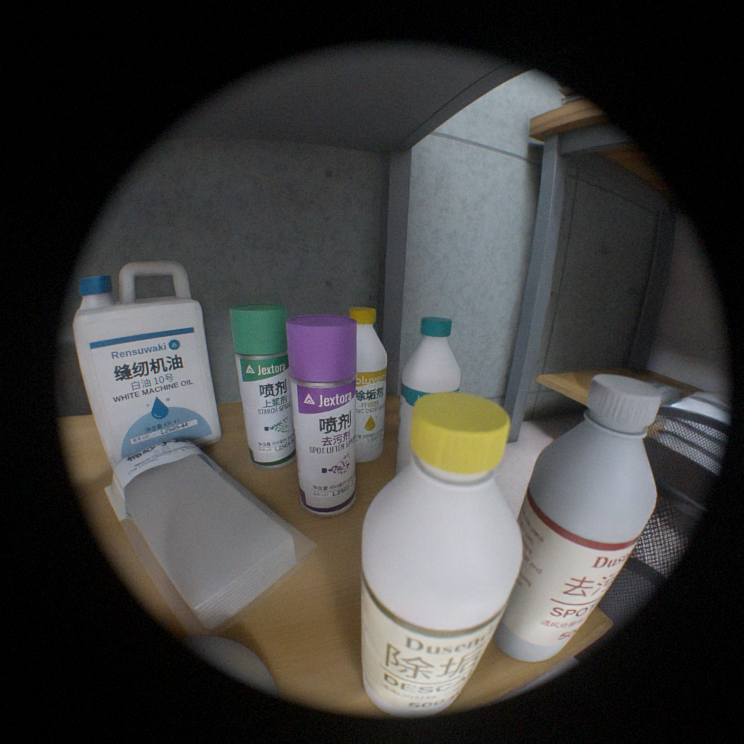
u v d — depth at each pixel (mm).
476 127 569
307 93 278
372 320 356
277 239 522
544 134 568
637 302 952
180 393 362
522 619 169
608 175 632
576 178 696
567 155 555
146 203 423
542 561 153
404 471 117
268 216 503
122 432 318
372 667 130
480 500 98
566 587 146
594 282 840
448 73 234
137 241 439
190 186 441
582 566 138
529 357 721
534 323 689
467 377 787
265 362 330
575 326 872
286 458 386
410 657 105
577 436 149
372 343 358
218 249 492
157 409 345
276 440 368
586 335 904
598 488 131
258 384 336
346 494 315
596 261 816
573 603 148
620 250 839
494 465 95
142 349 316
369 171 534
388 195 490
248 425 360
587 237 774
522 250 713
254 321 311
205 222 470
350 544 280
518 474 678
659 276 840
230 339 552
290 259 542
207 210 464
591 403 141
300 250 542
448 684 116
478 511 97
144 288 468
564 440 157
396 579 96
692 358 825
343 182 526
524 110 587
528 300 689
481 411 101
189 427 381
